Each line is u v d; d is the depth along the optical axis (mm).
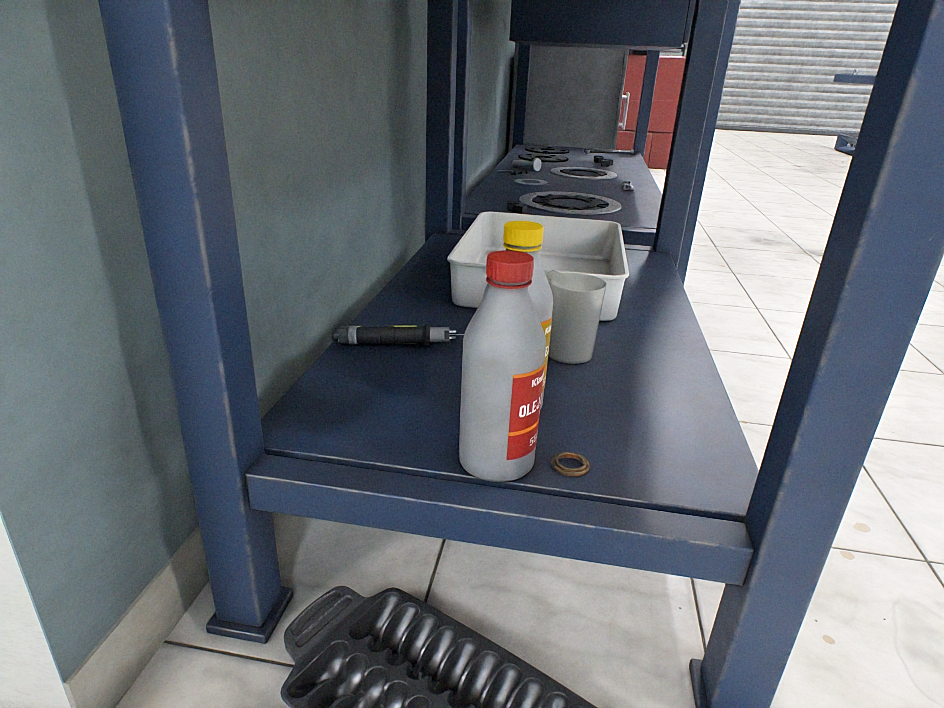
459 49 1329
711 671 574
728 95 6081
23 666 502
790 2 5693
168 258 467
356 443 607
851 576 747
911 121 346
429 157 1279
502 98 2680
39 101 419
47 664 494
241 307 521
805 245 2172
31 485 448
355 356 781
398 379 730
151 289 553
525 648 637
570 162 2372
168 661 607
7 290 411
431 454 596
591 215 1560
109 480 528
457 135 1405
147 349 557
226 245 487
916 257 375
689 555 508
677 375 770
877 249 377
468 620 666
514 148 2680
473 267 911
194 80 425
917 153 352
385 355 787
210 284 472
